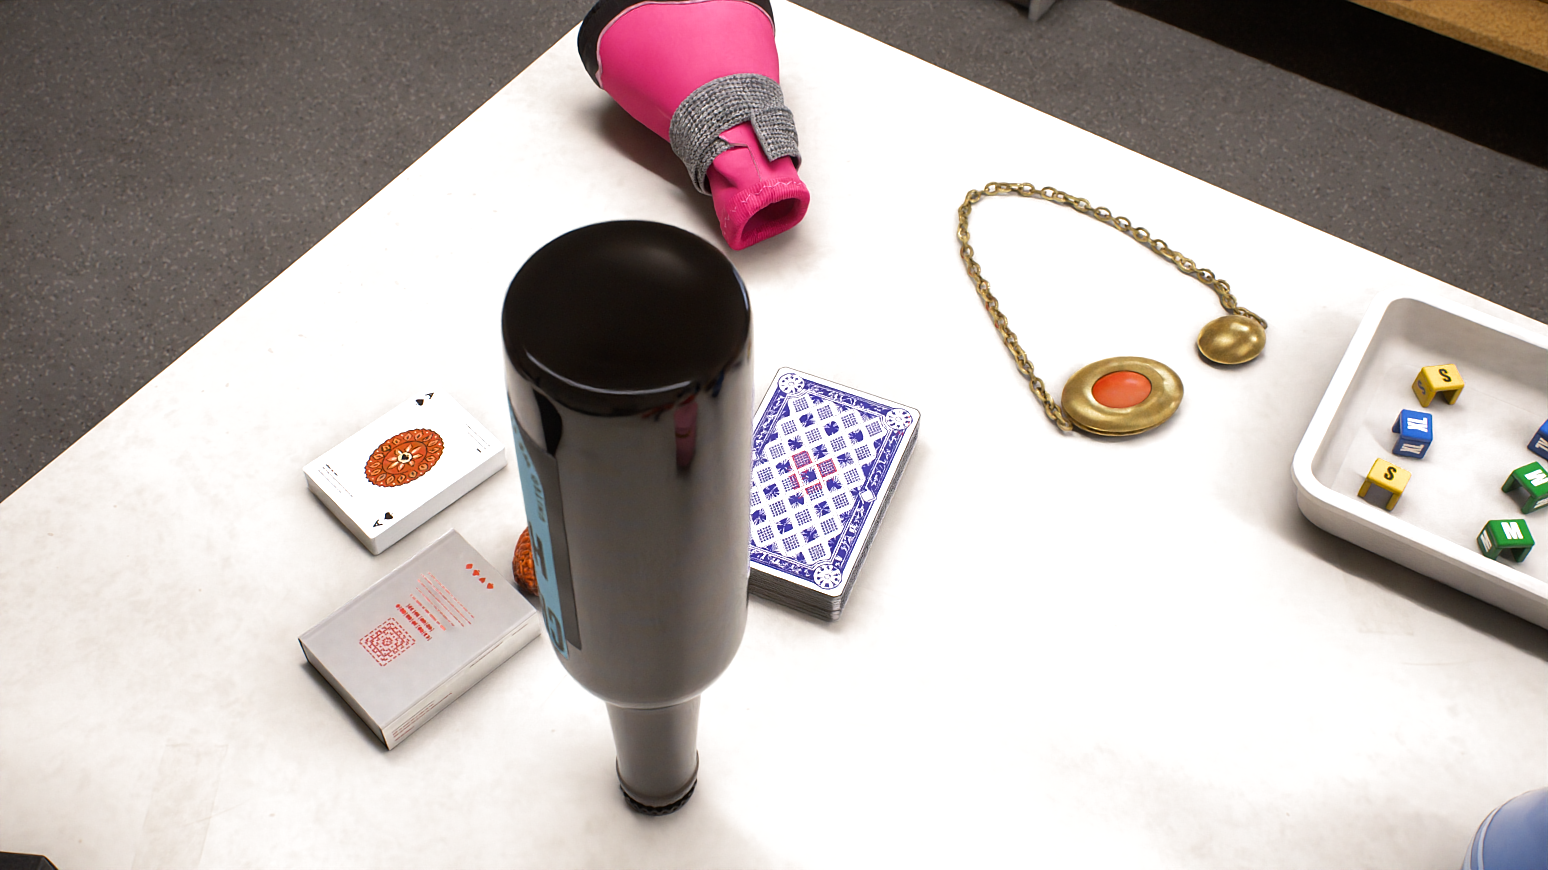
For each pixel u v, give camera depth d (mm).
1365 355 614
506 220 678
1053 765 530
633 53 669
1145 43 2022
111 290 1721
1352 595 574
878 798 521
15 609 557
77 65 1938
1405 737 541
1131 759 532
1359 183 1874
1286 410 625
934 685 547
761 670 548
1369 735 540
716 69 661
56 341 1675
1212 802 524
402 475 581
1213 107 1951
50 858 503
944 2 2064
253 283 1733
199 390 617
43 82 1918
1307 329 652
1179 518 593
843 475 581
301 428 607
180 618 556
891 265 668
